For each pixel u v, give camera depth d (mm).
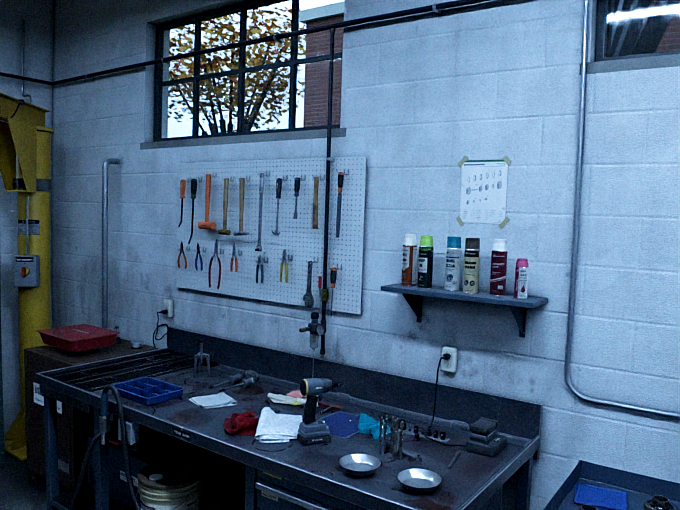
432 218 2761
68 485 3489
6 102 3829
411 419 2688
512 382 2570
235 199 3460
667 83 2171
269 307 3373
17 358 4544
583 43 2319
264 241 3342
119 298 4207
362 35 2940
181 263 3761
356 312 3000
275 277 3305
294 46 3302
